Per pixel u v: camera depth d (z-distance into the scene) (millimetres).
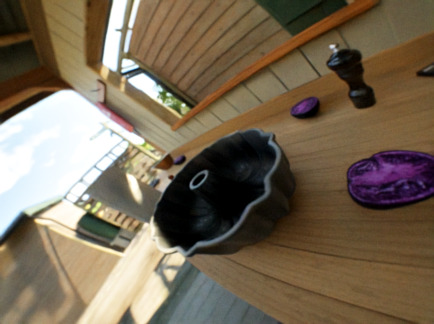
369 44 171
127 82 642
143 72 1169
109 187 288
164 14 675
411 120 114
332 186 154
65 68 572
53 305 1003
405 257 53
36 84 572
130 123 902
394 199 73
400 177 79
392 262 57
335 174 163
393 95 155
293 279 98
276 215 134
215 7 578
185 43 889
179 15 670
